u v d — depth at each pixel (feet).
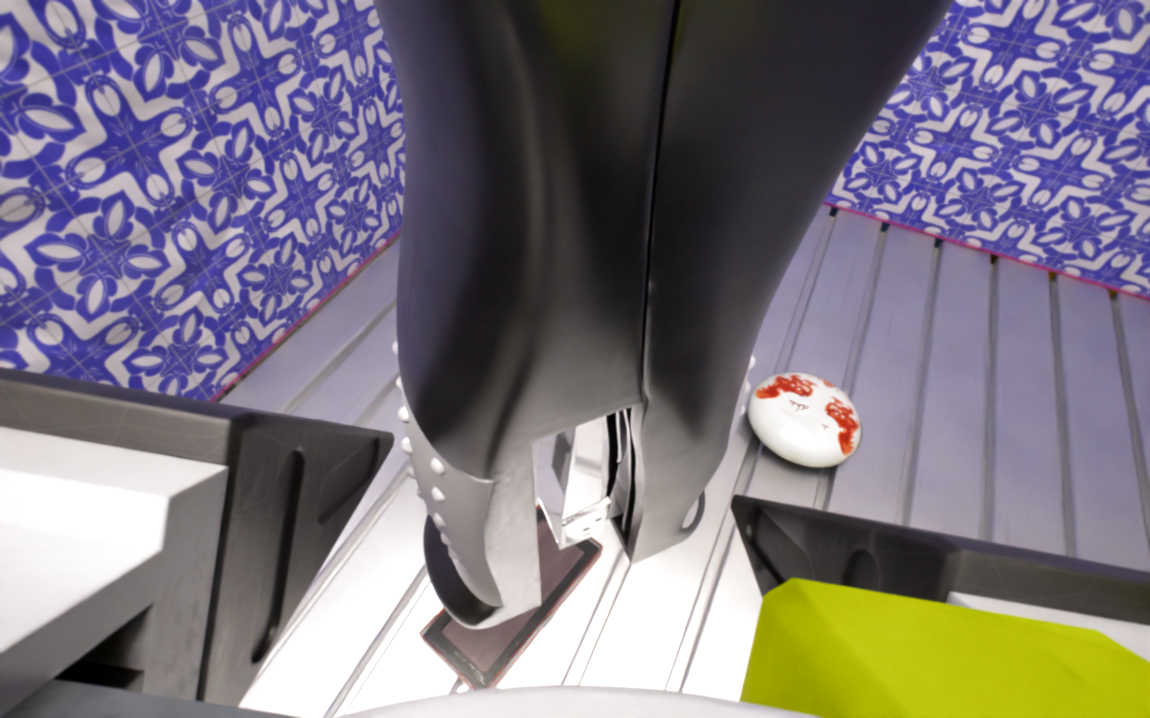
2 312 1.059
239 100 1.325
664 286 0.192
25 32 0.946
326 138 1.596
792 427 1.486
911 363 1.784
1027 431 1.645
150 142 1.184
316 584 1.301
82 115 1.060
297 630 1.226
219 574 0.173
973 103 1.852
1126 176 1.811
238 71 1.298
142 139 1.168
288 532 0.225
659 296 0.195
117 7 1.048
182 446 0.167
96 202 1.134
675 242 0.175
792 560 0.285
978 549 0.183
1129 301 2.014
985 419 1.713
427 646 1.216
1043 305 1.980
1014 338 1.874
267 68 1.359
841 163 0.181
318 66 1.486
